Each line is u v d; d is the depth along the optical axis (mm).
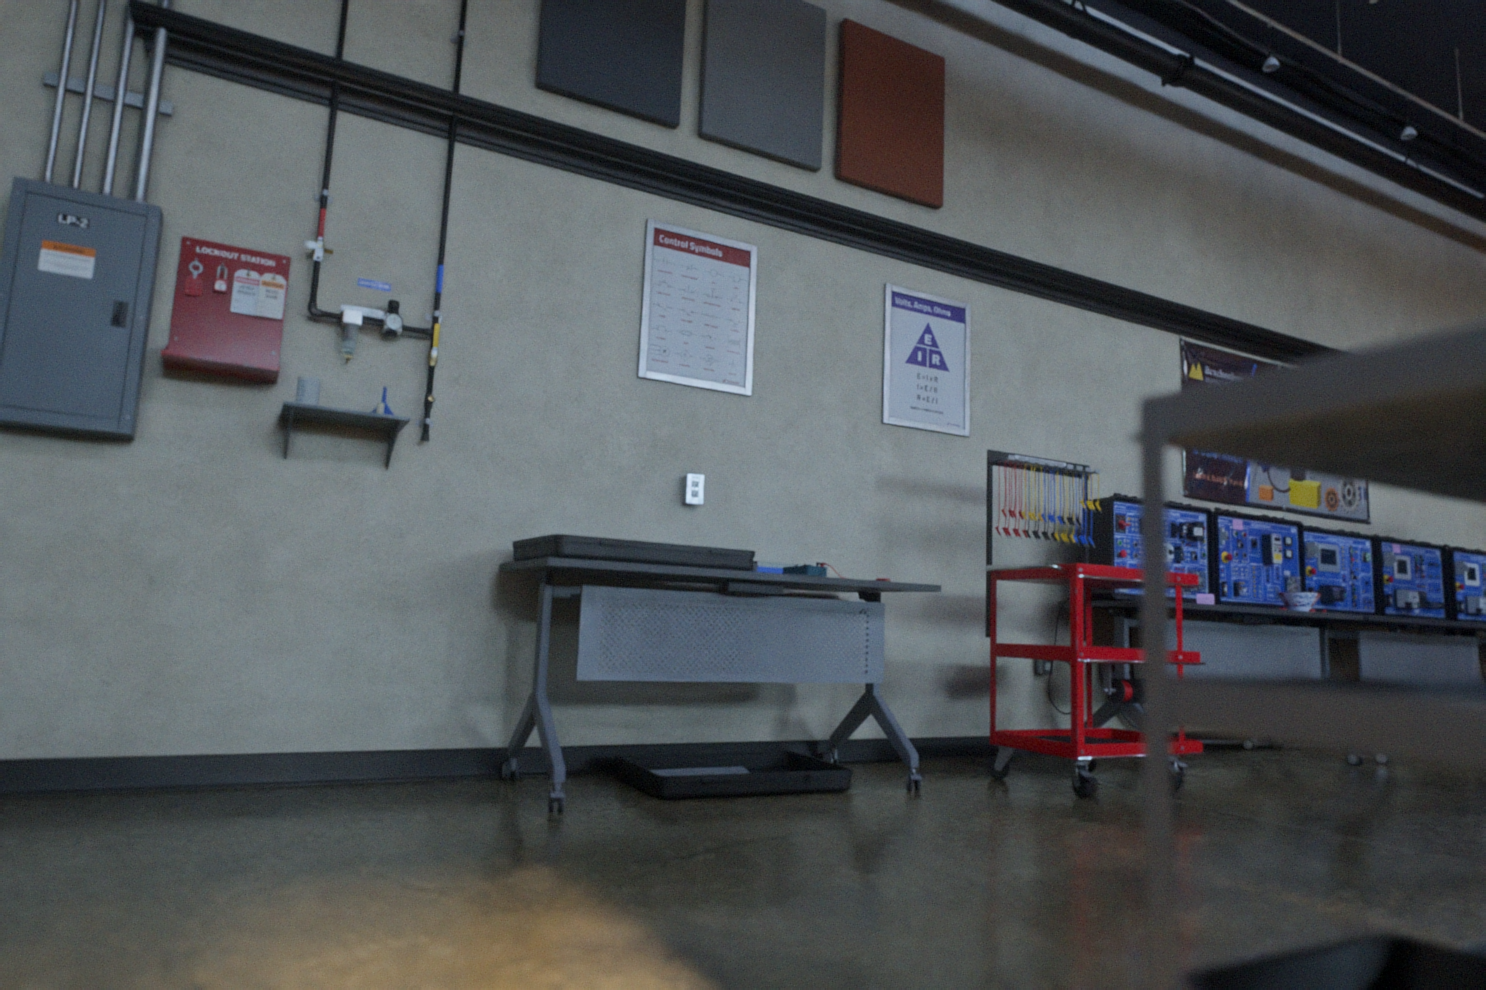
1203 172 5642
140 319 2868
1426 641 5581
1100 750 3479
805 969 1601
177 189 3061
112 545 2880
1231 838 2826
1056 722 4635
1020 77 4979
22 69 2895
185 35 3060
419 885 1993
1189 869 2419
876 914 1926
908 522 4329
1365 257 6395
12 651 2739
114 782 2819
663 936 1737
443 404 3392
